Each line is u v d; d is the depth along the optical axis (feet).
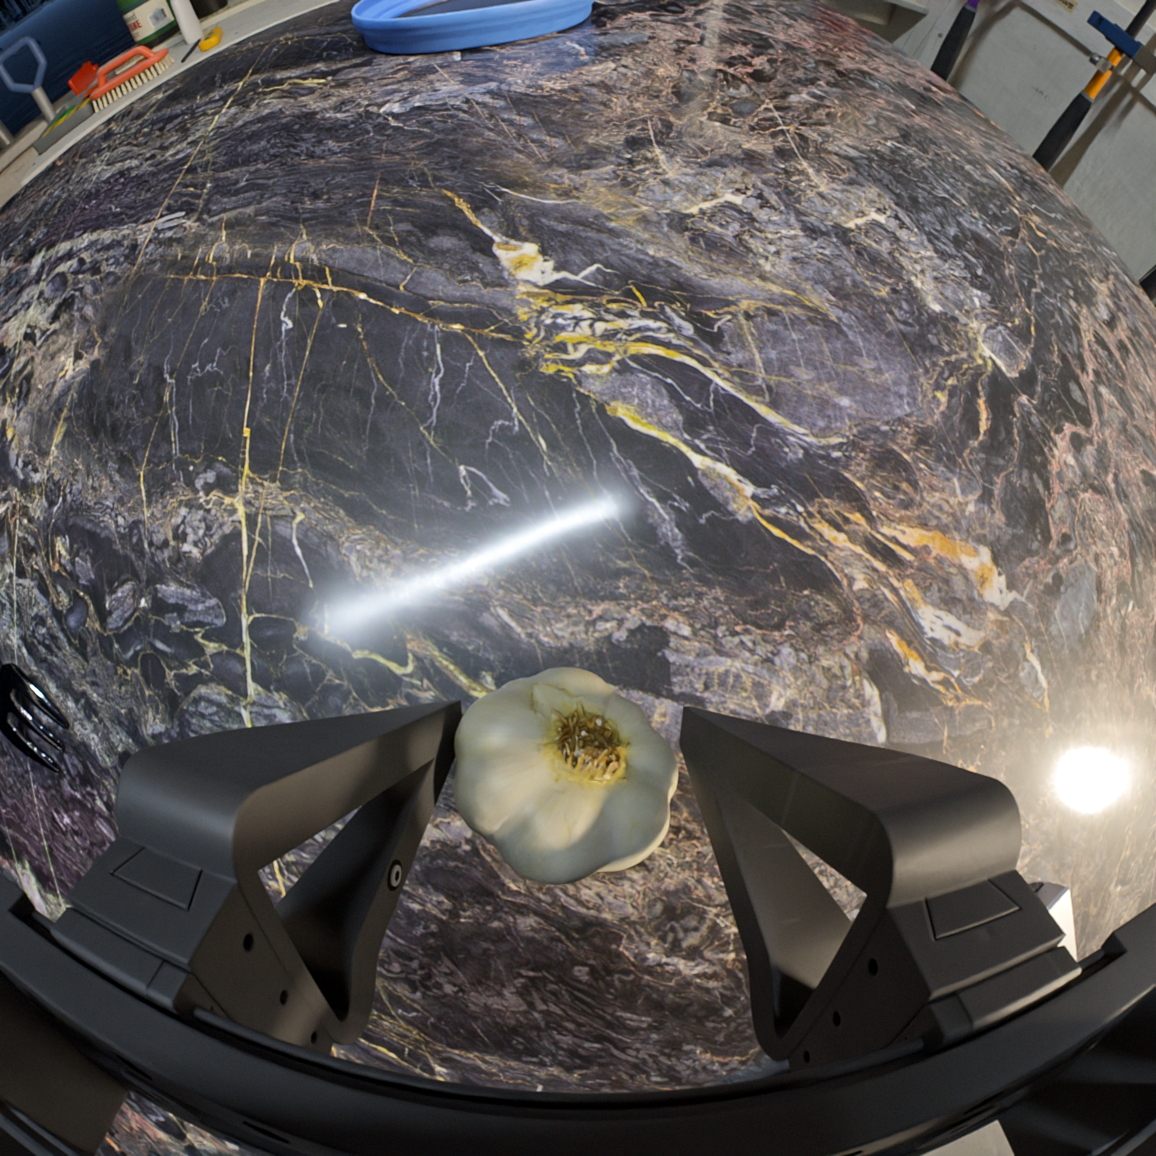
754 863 0.264
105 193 0.642
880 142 0.698
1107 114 1.039
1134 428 0.578
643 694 0.453
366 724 0.269
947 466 0.523
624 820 0.325
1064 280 0.653
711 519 0.493
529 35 0.726
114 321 0.538
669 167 0.620
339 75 0.711
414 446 0.498
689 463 0.505
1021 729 0.455
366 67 0.717
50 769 0.377
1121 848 0.415
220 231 0.579
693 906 0.409
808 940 0.216
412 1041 0.358
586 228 0.578
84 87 1.236
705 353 0.537
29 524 0.457
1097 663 0.476
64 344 0.530
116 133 0.737
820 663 0.465
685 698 0.454
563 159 0.616
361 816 0.279
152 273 0.561
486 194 0.591
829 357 0.547
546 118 0.646
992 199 0.693
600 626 0.466
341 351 0.523
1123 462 0.556
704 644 0.466
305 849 0.403
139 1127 0.242
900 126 0.731
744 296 0.561
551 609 0.467
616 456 0.504
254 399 0.506
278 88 0.711
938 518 0.507
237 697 0.432
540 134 0.633
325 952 0.200
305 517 0.477
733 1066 0.363
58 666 0.418
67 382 0.512
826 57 0.810
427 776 0.316
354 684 0.443
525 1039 0.368
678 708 0.452
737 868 0.265
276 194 0.597
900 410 0.536
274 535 0.471
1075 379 0.585
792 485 0.505
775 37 0.821
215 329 0.531
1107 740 0.452
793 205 0.614
